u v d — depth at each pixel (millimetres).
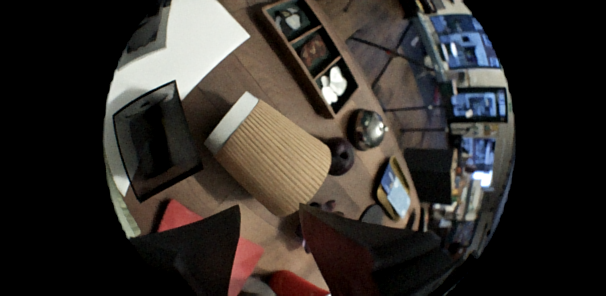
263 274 260
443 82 1444
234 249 89
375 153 436
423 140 3194
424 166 2199
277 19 264
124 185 138
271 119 187
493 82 2763
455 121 4574
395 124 2433
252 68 254
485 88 3110
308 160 193
